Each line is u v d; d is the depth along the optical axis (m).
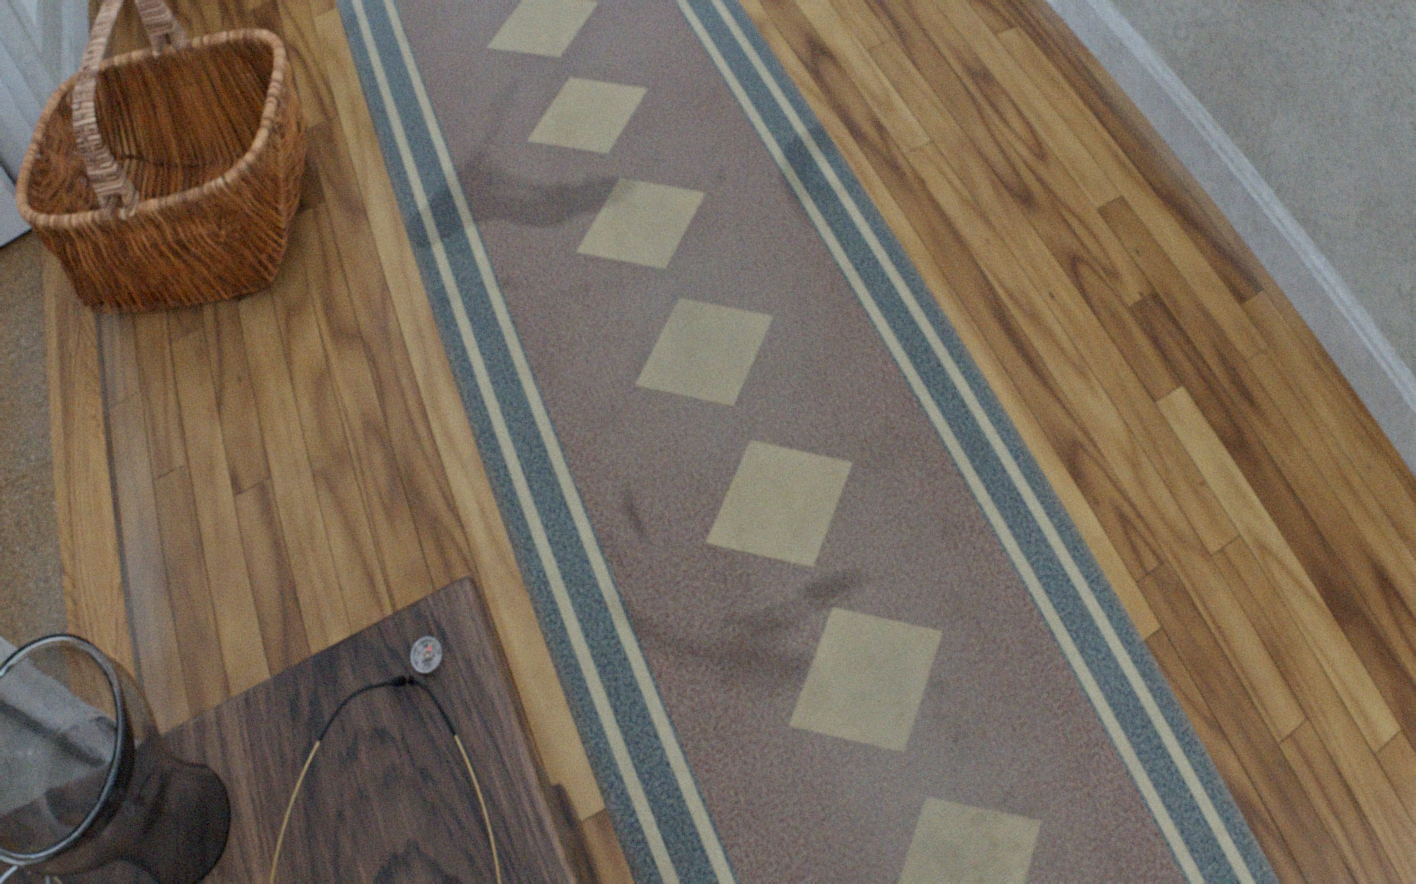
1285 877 0.992
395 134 1.500
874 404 1.269
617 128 1.493
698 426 1.257
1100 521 1.194
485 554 1.183
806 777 1.059
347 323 1.340
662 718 1.090
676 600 1.153
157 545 1.189
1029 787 1.048
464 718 0.566
